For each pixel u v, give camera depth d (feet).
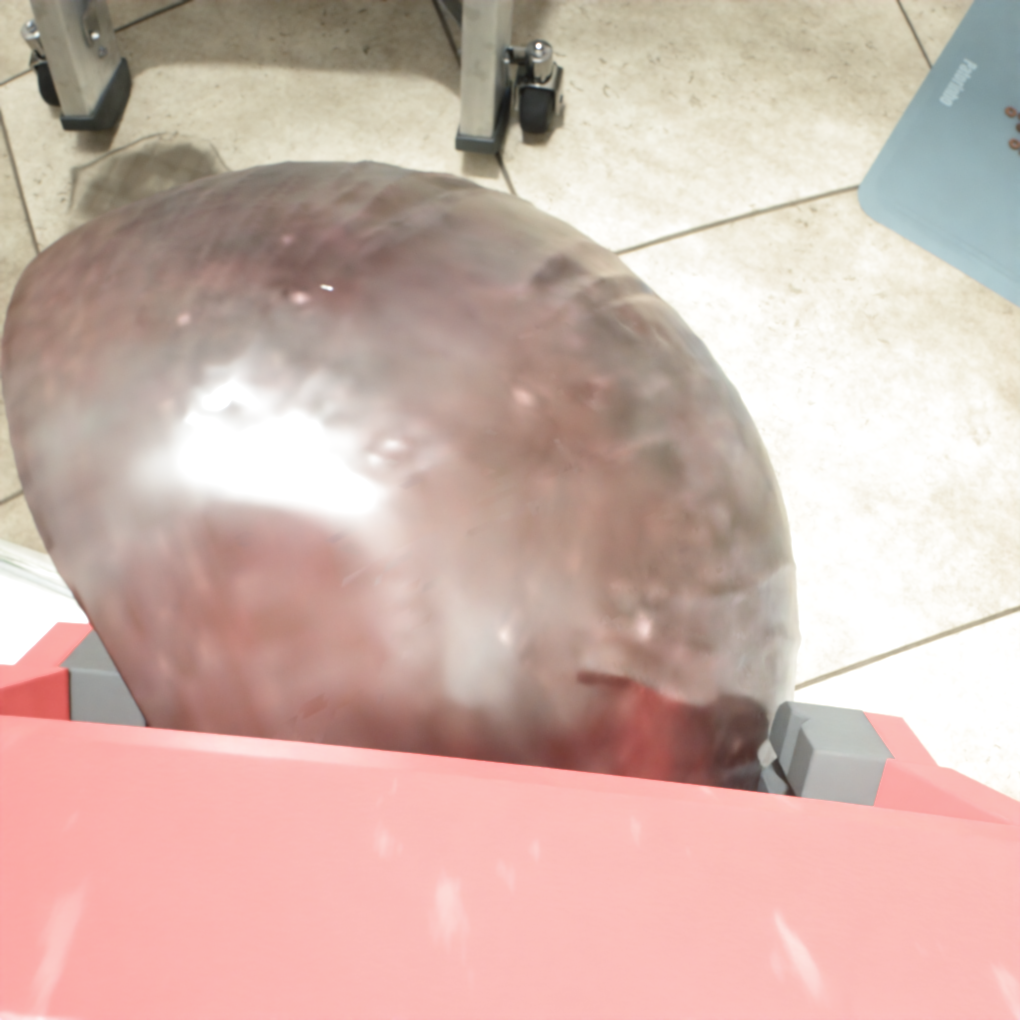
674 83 3.430
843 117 3.499
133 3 3.184
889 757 0.429
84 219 3.296
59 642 0.388
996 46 3.493
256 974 0.204
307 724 0.357
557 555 0.372
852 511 3.693
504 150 3.413
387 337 0.349
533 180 3.439
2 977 0.188
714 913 0.250
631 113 3.434
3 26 3.136
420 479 0.348
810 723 0.444
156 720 0.351
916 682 3.789
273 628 0.348
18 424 0.339
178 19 3.215
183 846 0.233
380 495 0.344
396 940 0.221
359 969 0.211
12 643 0.891
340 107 3.334
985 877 0.288
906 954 0.251
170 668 0.348
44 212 3.274
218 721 0.353
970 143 3.539
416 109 3.362
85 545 0.336
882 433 3.667
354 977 0.209
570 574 0.375
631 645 0.394
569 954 0.228
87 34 2.809
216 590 0.343
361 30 3.296
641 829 0.275
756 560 0.450
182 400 0.333
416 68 3.338
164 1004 0.192
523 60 3.051
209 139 3.302
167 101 3.262
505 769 0.294
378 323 0.349
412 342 0.352
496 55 2.892
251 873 0.230
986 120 3.532
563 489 0.372
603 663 0.388
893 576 3.734
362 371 0.344
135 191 3.299
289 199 0.370
